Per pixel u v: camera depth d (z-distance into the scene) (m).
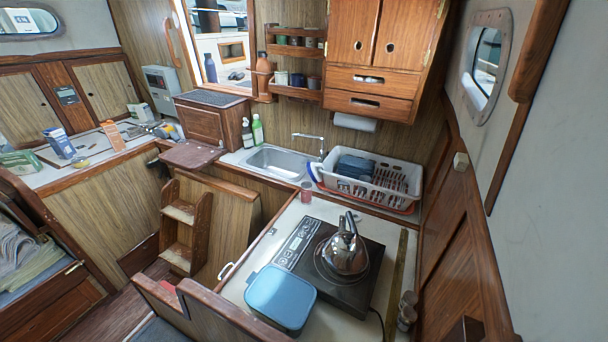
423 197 1.168
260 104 1.529
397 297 0.777
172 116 2.013
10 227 1.223
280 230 1.005
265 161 1.669
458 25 0.838
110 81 1.824
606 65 0.154
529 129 0.251
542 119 0.227
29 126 1.494
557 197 0.186
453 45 0.896
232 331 0.681
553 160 0.199
